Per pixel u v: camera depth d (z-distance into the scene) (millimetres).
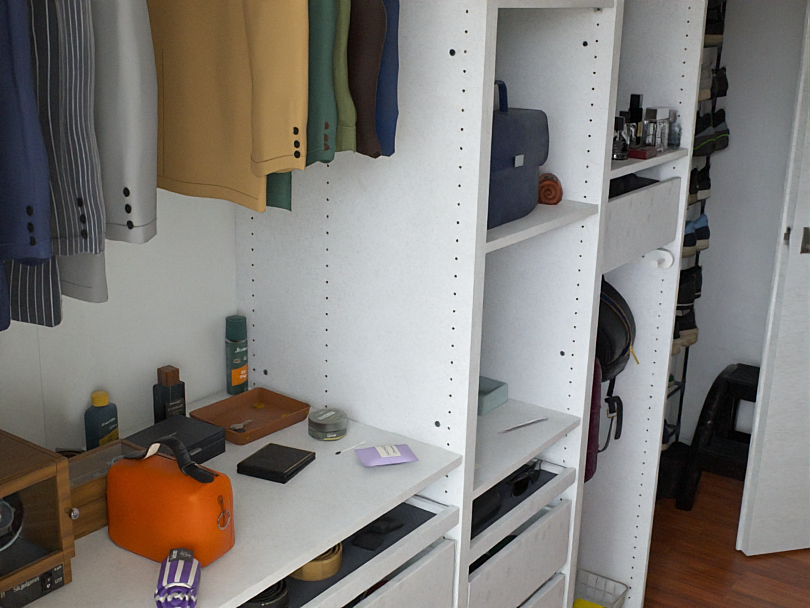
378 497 1776
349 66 1574
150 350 2024
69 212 1175
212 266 2120
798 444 3363
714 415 3705
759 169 3823
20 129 1082
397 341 1975
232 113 1519
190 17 1524
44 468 1400
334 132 1498
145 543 1555
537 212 2130
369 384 2038
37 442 1844
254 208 1532
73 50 1119
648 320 2766
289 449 1911
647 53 2607
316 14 1451
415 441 1995
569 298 2316
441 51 1781
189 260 2064
